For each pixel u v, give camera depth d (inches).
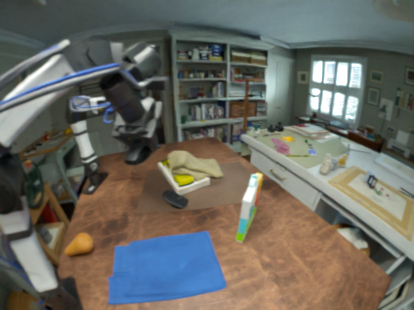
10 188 3.99
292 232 18.97
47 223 44.33
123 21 63.09
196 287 12.72
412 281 8.35
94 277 12.15
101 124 90.24
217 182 30.19
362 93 80.57
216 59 95.13
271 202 24.81
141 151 14.23
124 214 22.04
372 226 16.40
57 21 35.07
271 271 14.34
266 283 13.12
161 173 33.05
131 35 75.15
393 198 17.56
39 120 58.67
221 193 27.21
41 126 60.88
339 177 25.58
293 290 11.85
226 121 112.17
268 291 12.26
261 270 14.61
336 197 23.22
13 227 4.25
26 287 13.44
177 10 62.10
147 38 79.40
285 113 150.82
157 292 11.73
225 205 24.62
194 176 28.10
